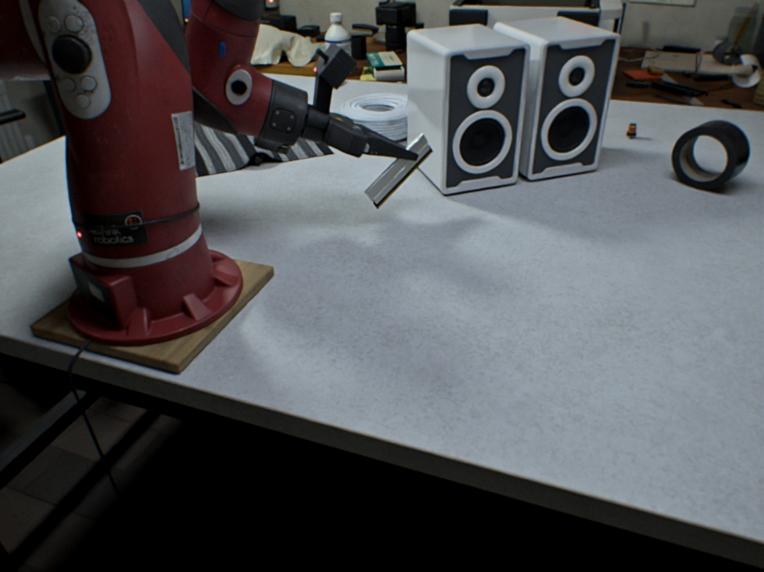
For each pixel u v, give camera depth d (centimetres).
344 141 82.6
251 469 151.6
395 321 72.4
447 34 97.4
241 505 142.8
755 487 51.4
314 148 120.4
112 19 56.0
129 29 58.7
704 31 190.1
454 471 55.9
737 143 94.4
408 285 78.8
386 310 74.3
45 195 105.7
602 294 76.0
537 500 54.0
